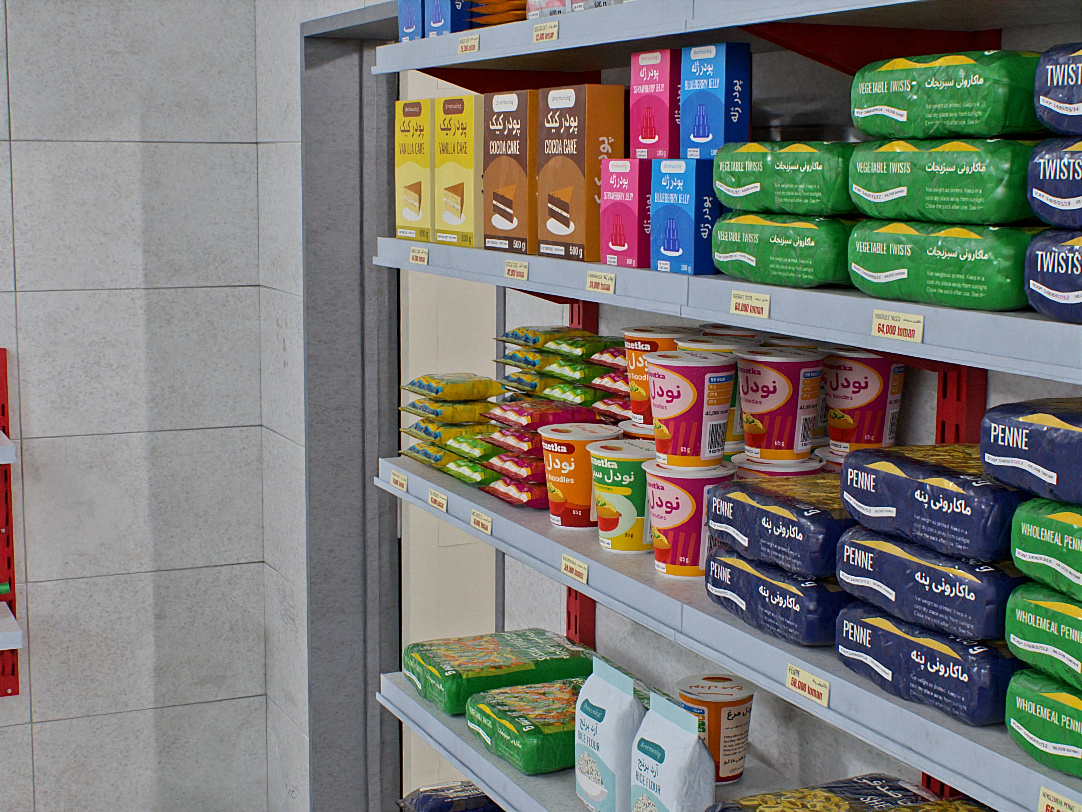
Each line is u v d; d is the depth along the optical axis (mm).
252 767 4227
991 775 1184
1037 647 1150
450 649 2293
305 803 3949
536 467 1978
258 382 4107
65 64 3827
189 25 3929
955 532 1227
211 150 3988
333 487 3796
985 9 1386
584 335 2296
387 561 3872
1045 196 1123
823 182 1359
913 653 1278
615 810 1838
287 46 3764
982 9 1386
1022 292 1175
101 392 3955
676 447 1648
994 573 1210
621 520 1768
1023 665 1221
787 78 1957
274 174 3912
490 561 3941
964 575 1221
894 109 1264
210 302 4033
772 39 1551
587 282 1718
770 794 1600
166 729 4124
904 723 1273
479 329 3852
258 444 4126
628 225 1670
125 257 3938
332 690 3858
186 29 3927
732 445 1804
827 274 1363
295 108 3732
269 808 4247
